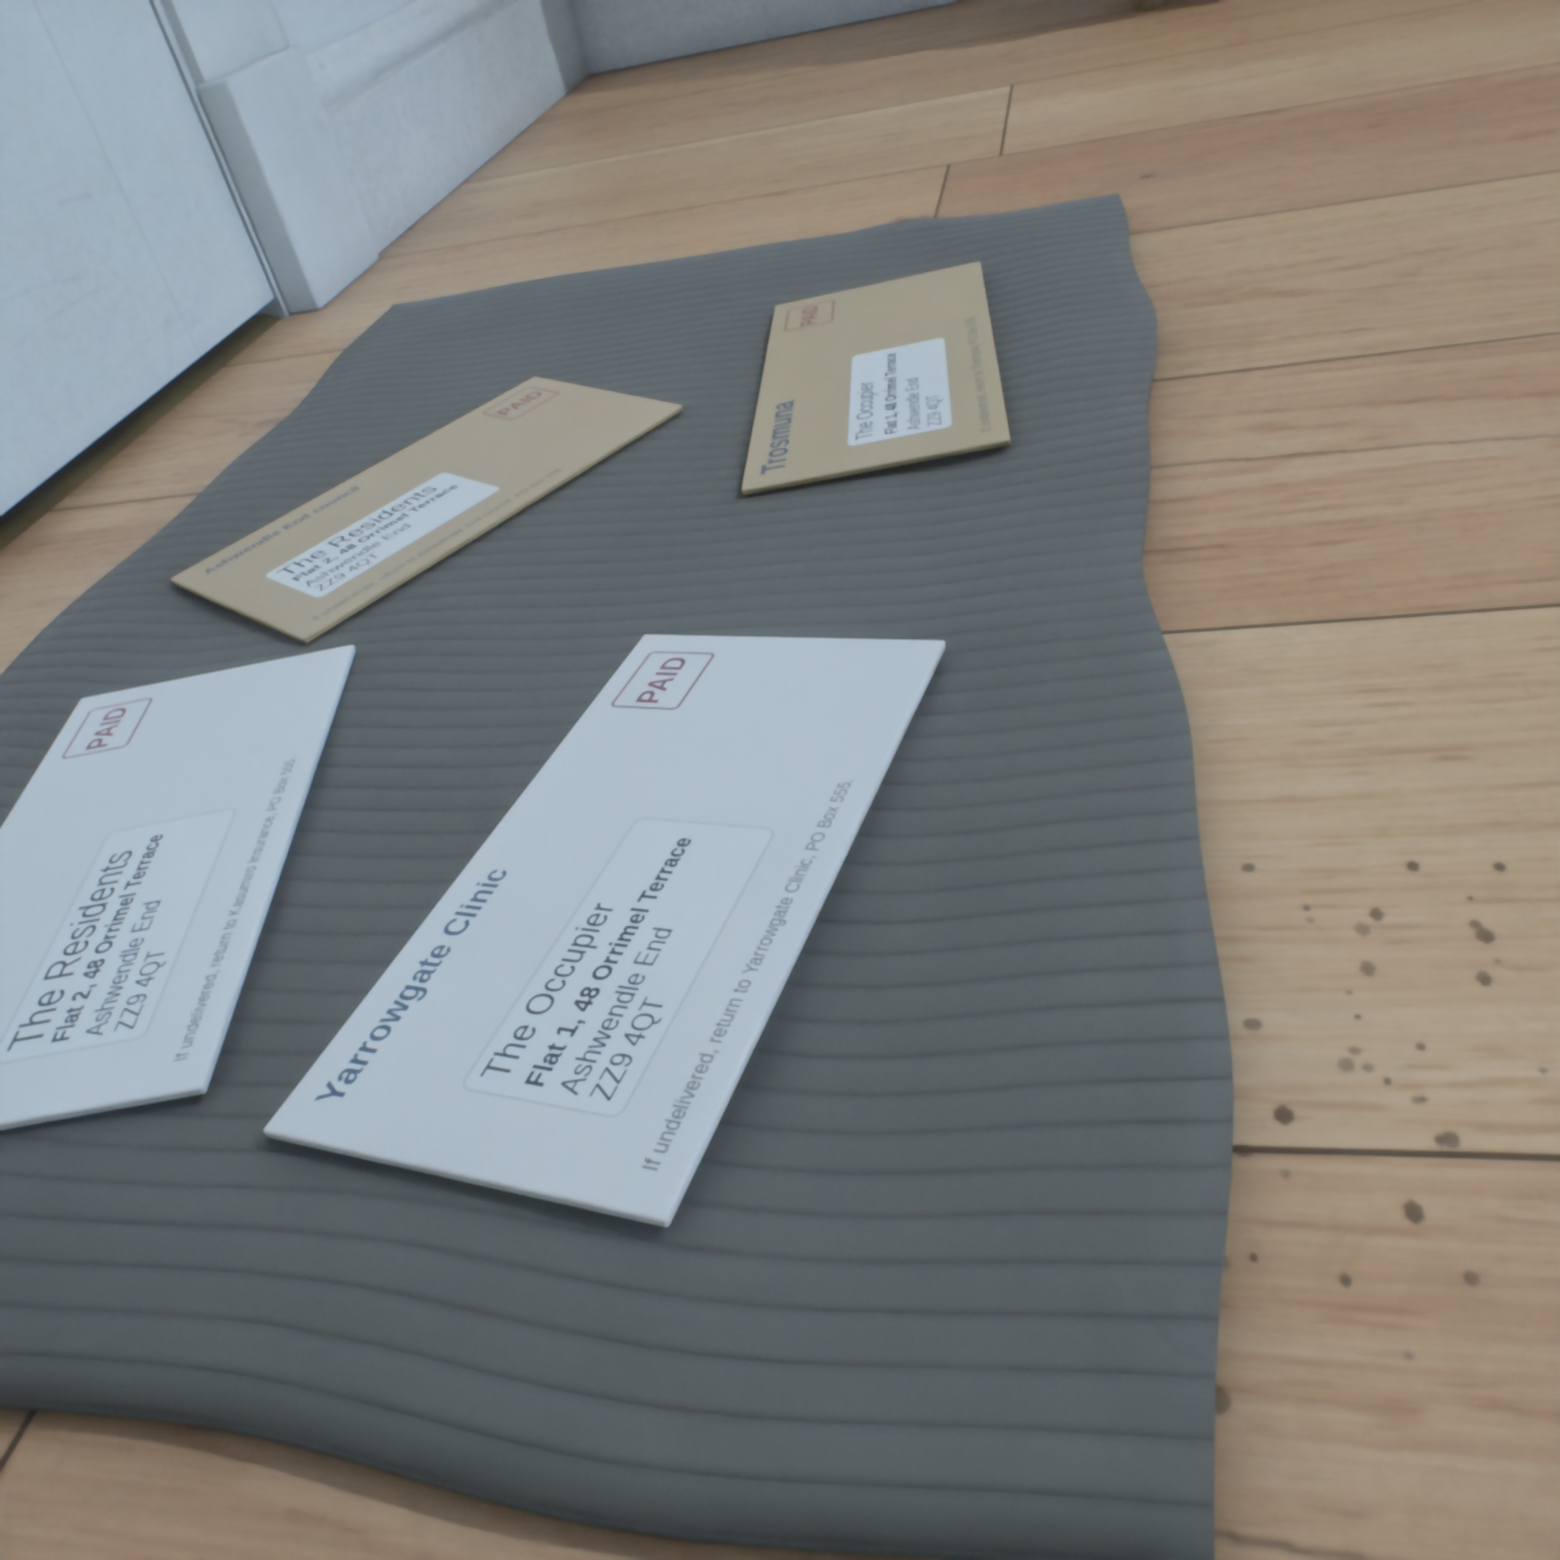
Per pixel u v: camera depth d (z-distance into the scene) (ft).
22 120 2.380
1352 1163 0.897
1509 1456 0.740
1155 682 1.296
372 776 1.476
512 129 4.204
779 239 2.803
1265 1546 0.730
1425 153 2.411
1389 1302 0.820
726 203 3.109
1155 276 2.212
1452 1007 0.978
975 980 1.053
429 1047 1.095
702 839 1.234
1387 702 1.257
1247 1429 0.779
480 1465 0.821
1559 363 1.701
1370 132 2.565
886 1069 1.010
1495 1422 0.755
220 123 2.865
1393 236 2.139
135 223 2.645
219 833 1.411
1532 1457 0.738
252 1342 0.923
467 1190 0.990
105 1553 0.861
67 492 2.464
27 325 2.370
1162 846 1.120
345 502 2.051
